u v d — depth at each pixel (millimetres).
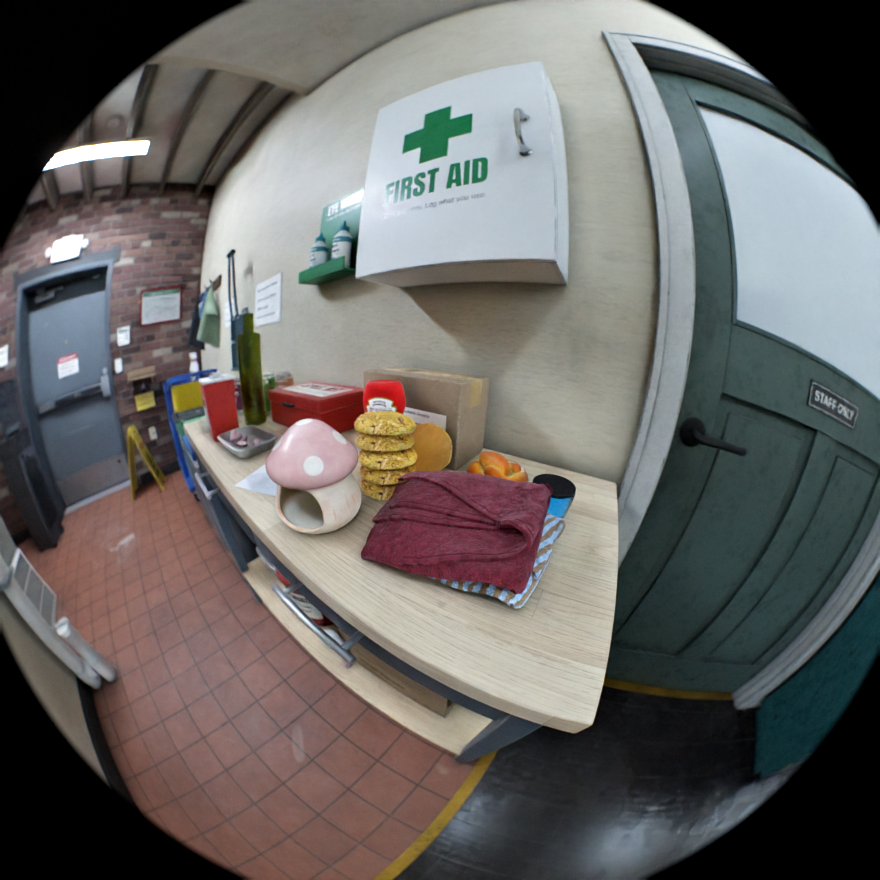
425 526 281
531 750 469
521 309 490
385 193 393
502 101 217
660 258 306
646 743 362
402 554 253
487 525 269
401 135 326
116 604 520
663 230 280
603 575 257
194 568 993
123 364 1189
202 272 1574
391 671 486
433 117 282
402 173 362
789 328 229
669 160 203
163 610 675
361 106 445
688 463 447
